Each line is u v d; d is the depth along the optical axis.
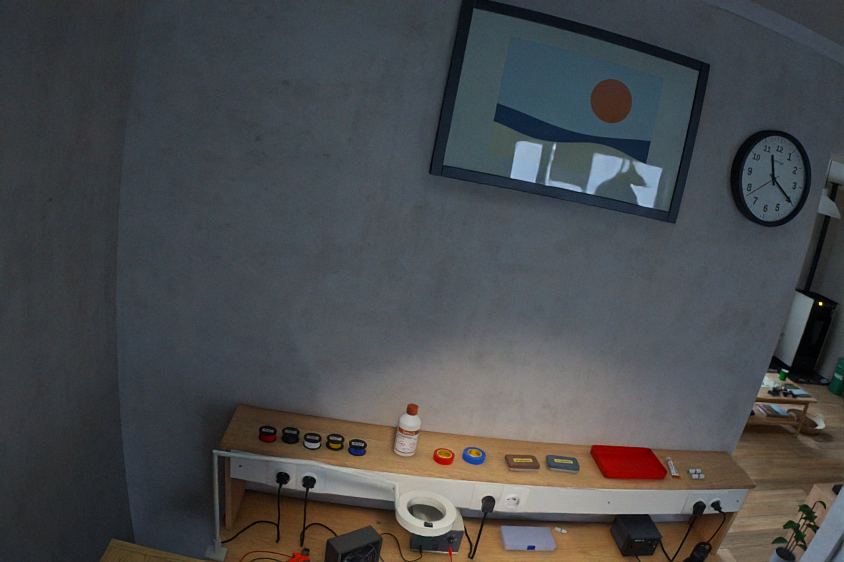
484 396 1.629
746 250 1.576
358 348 1.551
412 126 1.394
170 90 1.305
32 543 0.984
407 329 1.548
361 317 1.526
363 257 1.479
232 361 1.530
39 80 0.866
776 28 1.373
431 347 1.569
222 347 1.516
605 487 1.505
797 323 6.171
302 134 1.374
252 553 1.387
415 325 1.547
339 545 1.303
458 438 1.629
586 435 1.705
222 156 1.369
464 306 1.543
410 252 1.487
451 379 1.603
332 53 1.323
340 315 1.519
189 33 1.268
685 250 1.556
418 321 1.544
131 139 1.329
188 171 1.371
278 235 1.442
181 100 1.316
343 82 1.347
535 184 1.439
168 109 1.319
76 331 1.216
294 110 1.355
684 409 1.717
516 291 1.544
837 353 6.102
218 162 1.372
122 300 1.450
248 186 1.398
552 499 1.491
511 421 1.663
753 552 2.743
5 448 0.898
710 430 1.756
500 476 1.467
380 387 1.591
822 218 6.327
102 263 1.325
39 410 1.047
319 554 1.450
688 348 1.651
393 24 1.315
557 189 1.447
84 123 1.092
